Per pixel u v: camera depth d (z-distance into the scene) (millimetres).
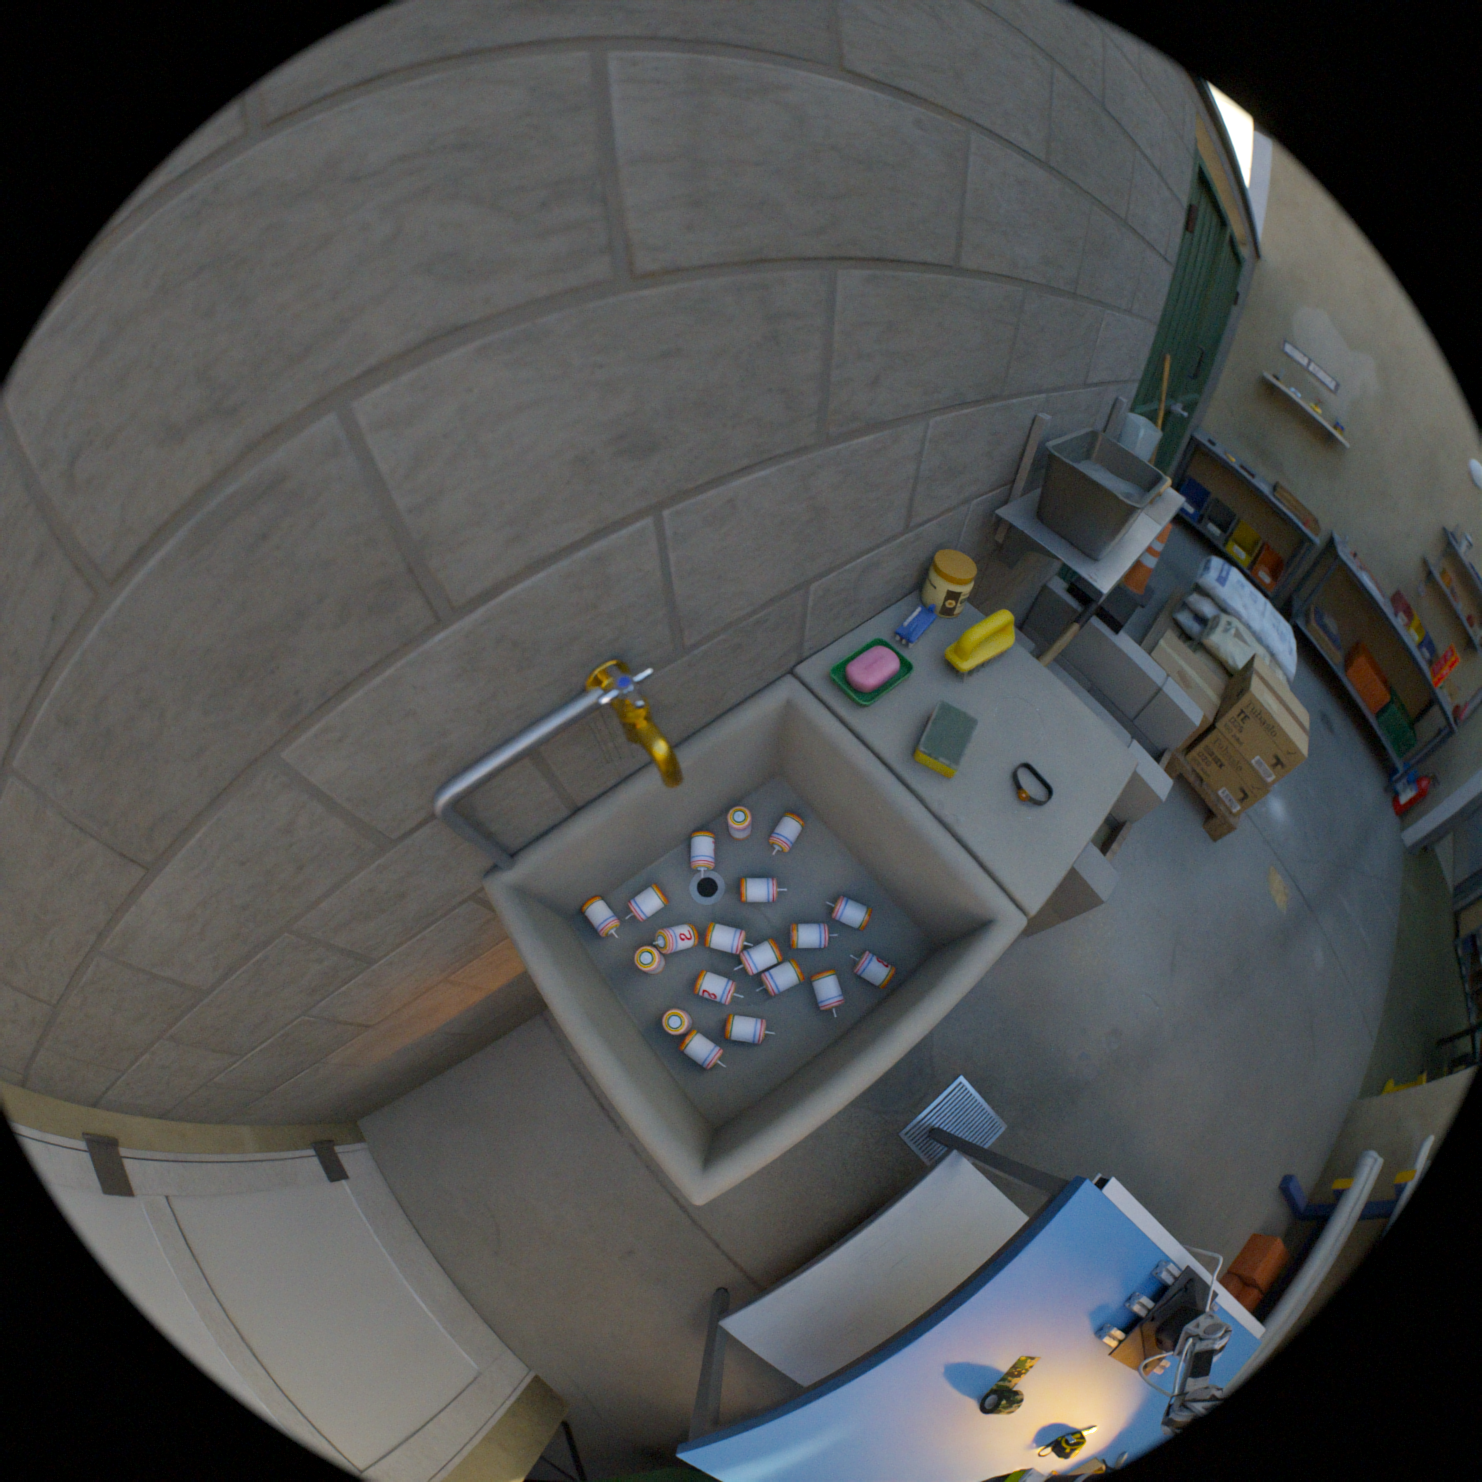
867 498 584
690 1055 674
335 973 536
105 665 144
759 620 636
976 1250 697
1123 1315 251
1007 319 451
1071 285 443
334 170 70
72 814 148
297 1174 638
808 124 170
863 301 345
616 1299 804
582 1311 770
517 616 400
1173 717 1257
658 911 823
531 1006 1173
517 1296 776
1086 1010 1170
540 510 343
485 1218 918
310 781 349
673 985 759
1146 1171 835
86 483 77
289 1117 722
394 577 298
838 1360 556
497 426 272
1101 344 613
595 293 236
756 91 135
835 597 709
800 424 432
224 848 305
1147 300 568
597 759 624
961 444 613
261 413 154
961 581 738
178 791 240
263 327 118
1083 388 705
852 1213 948
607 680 506
